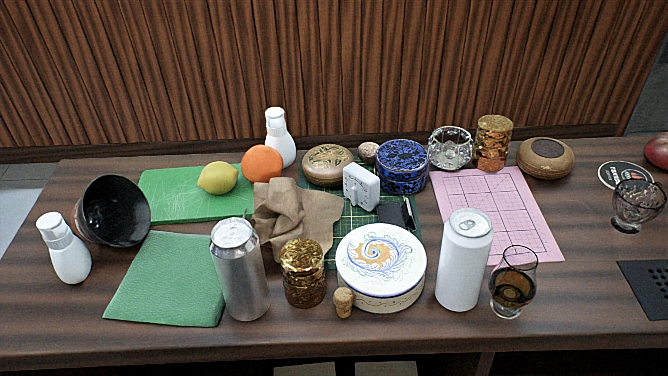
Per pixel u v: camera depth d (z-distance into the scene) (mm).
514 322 768
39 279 863
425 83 2530
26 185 2685
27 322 802
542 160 971
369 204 929
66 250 812
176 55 2411
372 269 779
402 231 830
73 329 788
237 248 679
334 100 2586
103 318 801
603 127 2722
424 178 974
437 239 894
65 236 802
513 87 2555
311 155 1000
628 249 863
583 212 929
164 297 820
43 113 2613
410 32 2353
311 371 1091
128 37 2349
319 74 2487
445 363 1124
